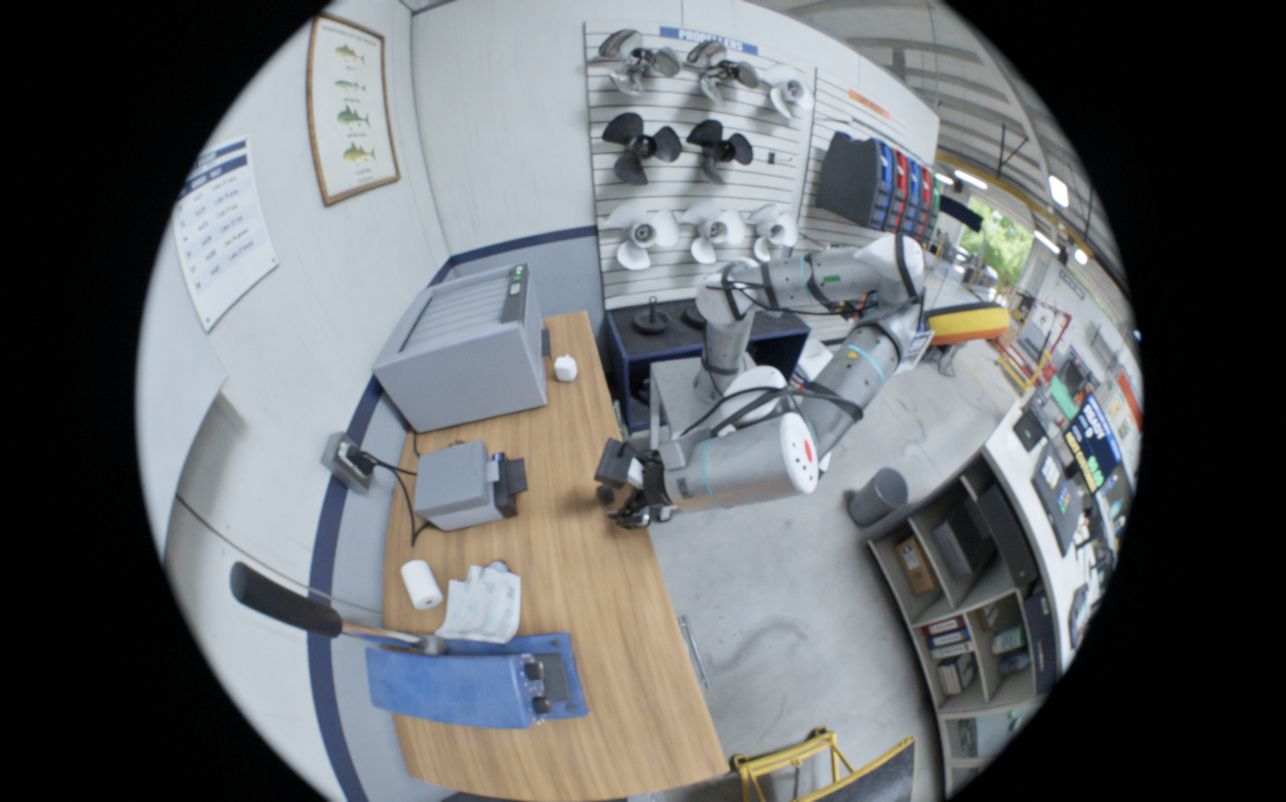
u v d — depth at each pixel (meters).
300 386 0.320
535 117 0.838
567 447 0.666
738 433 0.357
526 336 0.611
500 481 0.537
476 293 0.761
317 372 0.372
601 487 0.581
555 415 0.732
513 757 0.226
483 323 0.641
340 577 0.308
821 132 1.031
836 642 0.916
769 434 0.313
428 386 0.594
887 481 1.268
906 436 1.687
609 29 0.573
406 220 0.737
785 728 0.672
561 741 0.263
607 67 0.722
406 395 0.589
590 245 1.351
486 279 0.810
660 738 0.272
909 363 2.059
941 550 0.763
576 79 0.750
